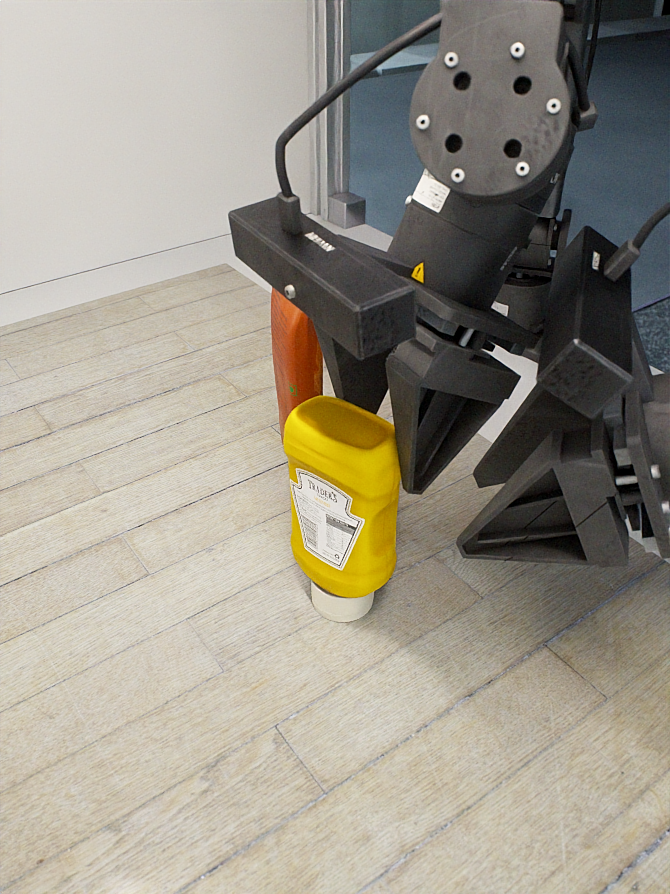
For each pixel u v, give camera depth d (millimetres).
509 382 402
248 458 651
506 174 297
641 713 455
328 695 466
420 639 500
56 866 384
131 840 395
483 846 393
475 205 369
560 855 389
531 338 395
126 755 434
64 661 485
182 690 469
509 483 390
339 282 329
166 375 756
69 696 464
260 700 463
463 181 302
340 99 1001
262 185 1040
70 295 899
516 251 389
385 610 519
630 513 389
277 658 488
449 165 302
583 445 353
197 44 895
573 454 351
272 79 972
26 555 560
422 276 383
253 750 437
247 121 981
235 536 576
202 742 440
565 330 321
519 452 451
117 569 549
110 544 569
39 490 618
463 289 383
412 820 404
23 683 472
